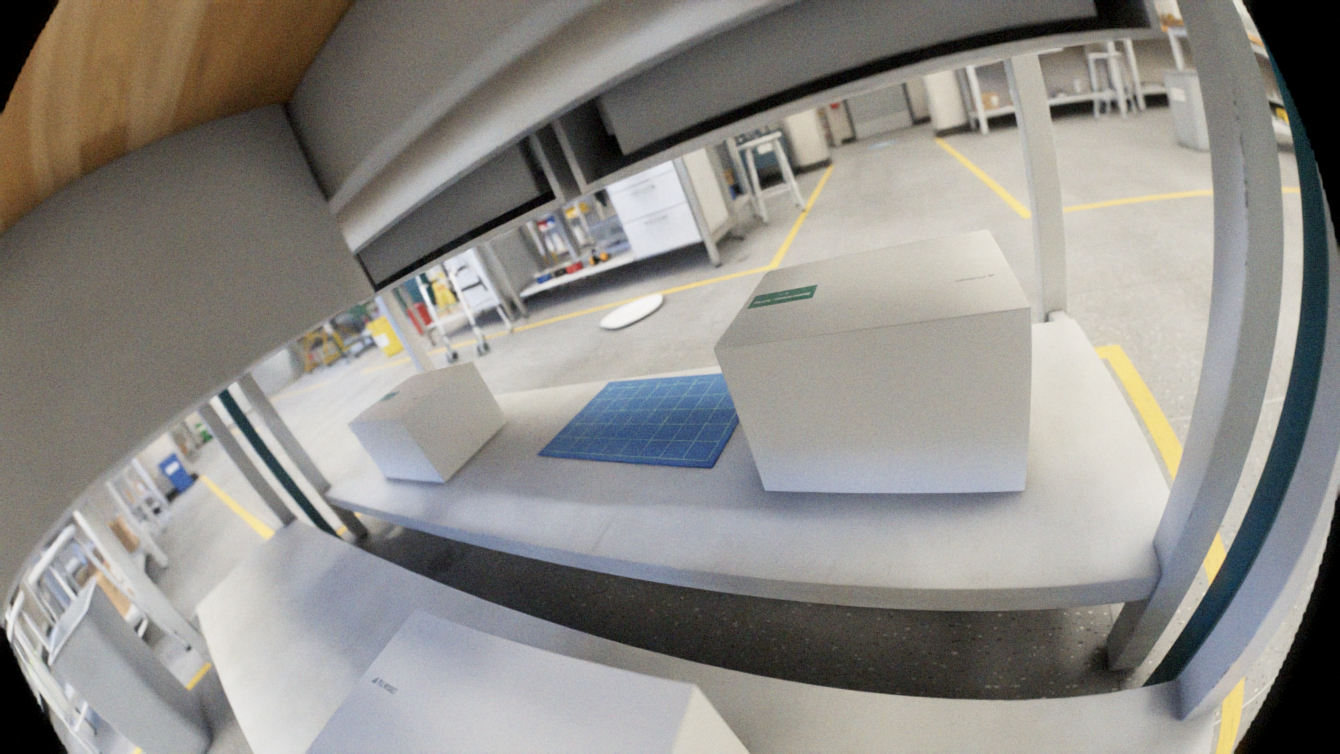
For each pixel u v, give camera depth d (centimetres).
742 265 255.5
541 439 106.6
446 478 106.3
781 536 55.3
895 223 219.9
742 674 41.2
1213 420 20.3
